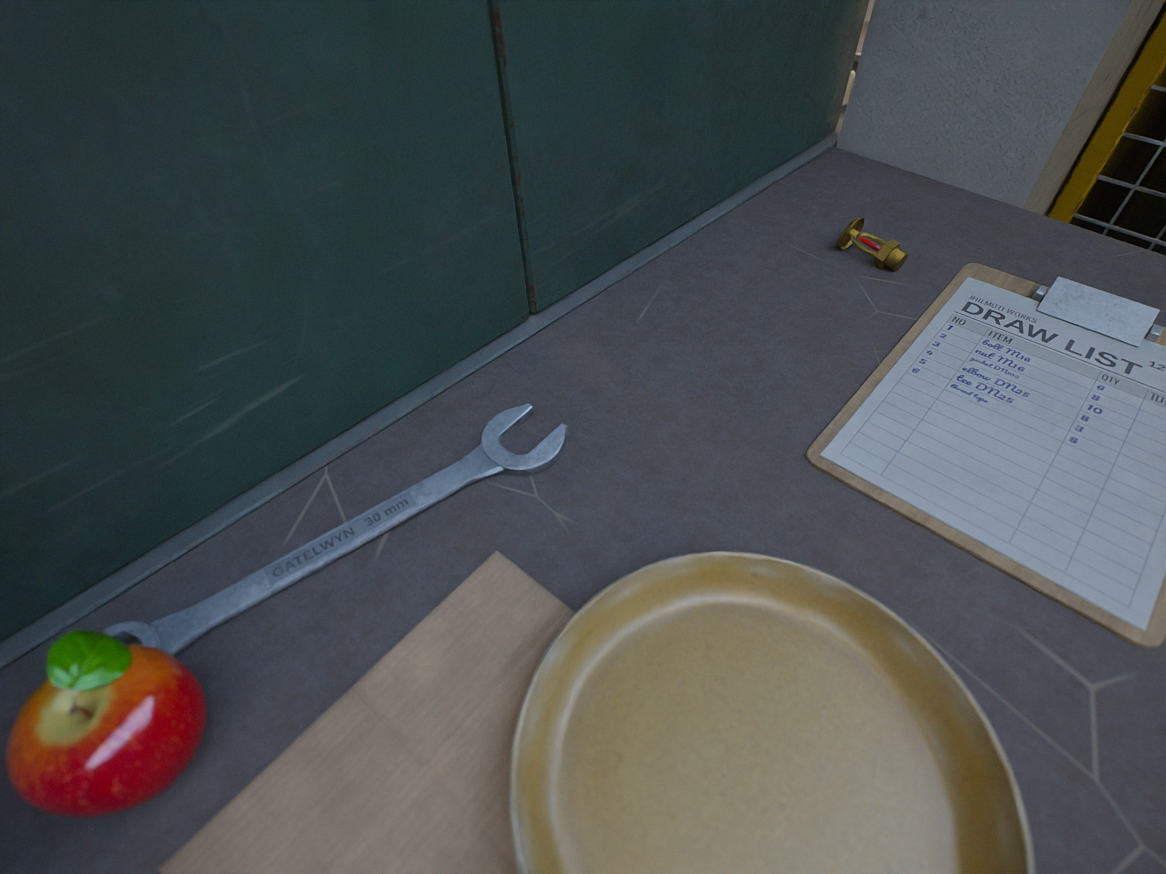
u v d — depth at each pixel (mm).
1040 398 488
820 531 423
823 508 435
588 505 446
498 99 435
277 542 437
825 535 421
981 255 623
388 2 352
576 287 607
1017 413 479
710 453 472
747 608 379
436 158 426
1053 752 329
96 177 303
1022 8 589
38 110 276
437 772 332
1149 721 337
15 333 313
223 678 375
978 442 462
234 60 316
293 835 316
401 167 411
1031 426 470
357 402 492
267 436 450
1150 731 334
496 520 441
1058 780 321
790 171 754
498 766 333
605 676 356
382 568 420
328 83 353
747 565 379
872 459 456
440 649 377
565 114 484
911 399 493
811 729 332
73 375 342
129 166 309
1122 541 404
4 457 339
